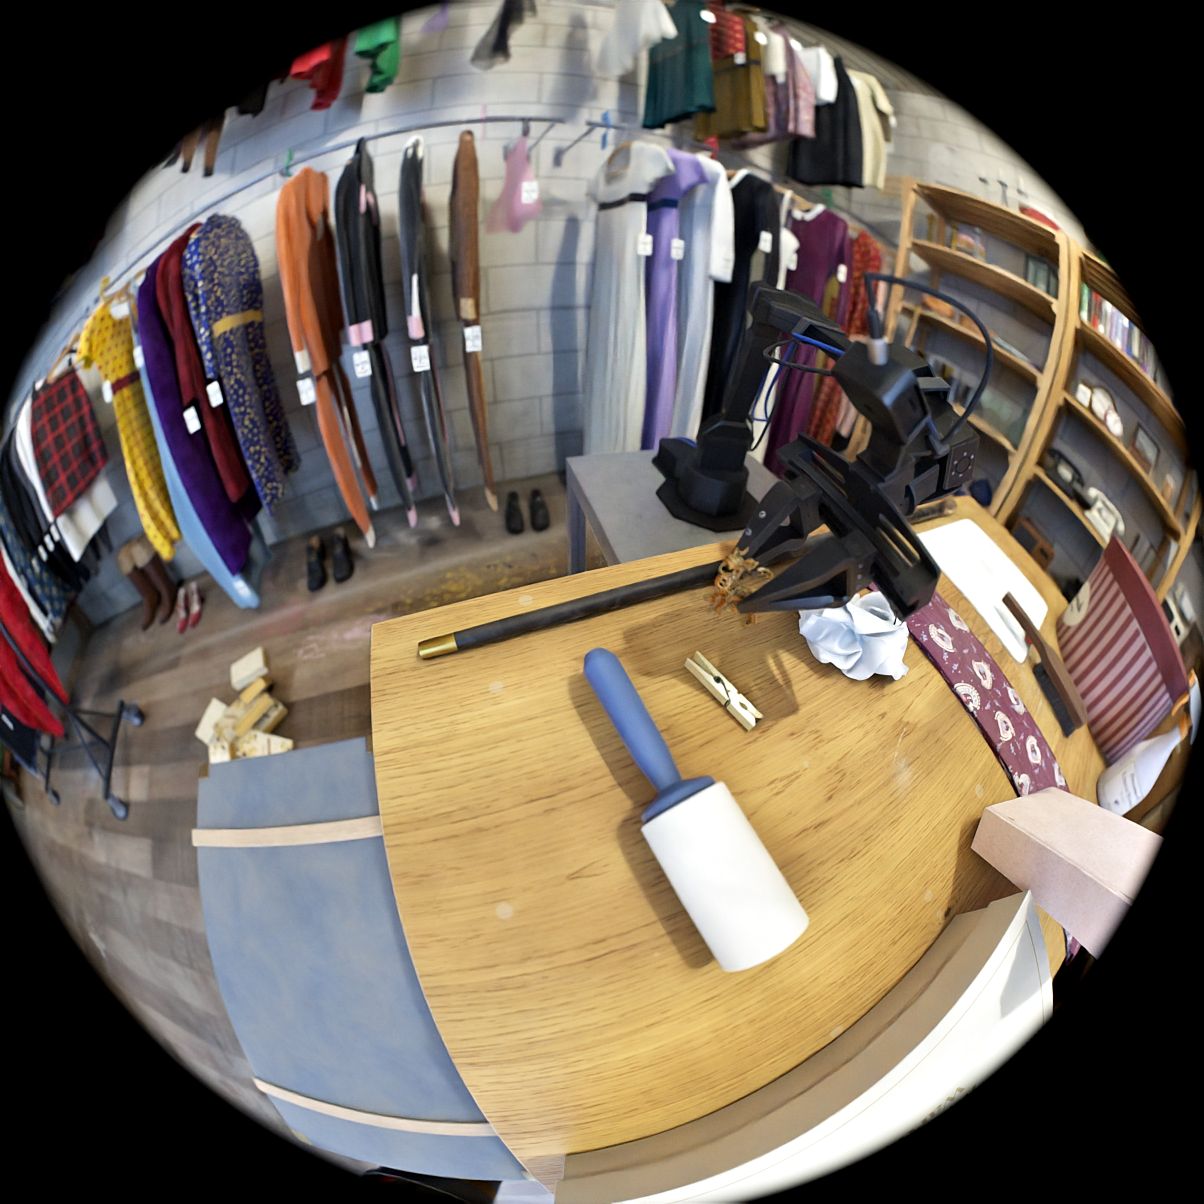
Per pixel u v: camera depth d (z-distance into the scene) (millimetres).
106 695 849
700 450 650
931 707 259
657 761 209
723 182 618
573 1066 101
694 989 138
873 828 196
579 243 1206
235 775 458
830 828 202
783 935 123
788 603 225
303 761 507
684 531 668
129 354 383
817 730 255
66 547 450
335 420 963
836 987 120
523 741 252
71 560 535
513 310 1372
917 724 249
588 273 1330
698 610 336
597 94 560
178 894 457
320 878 380
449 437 1719
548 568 1542
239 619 1300
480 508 1829
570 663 296
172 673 1052
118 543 1030
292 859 388
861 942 139
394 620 320
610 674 246
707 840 163
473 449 1816
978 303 778
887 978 112
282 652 1204
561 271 1292
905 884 160
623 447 1345
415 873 183
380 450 1617
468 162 465
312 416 1342
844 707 267
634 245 854
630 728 223
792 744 249
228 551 915
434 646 286
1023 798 147
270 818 424
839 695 275
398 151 599
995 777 197
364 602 1395
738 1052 100
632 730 222
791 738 252
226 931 251
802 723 260
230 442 802
